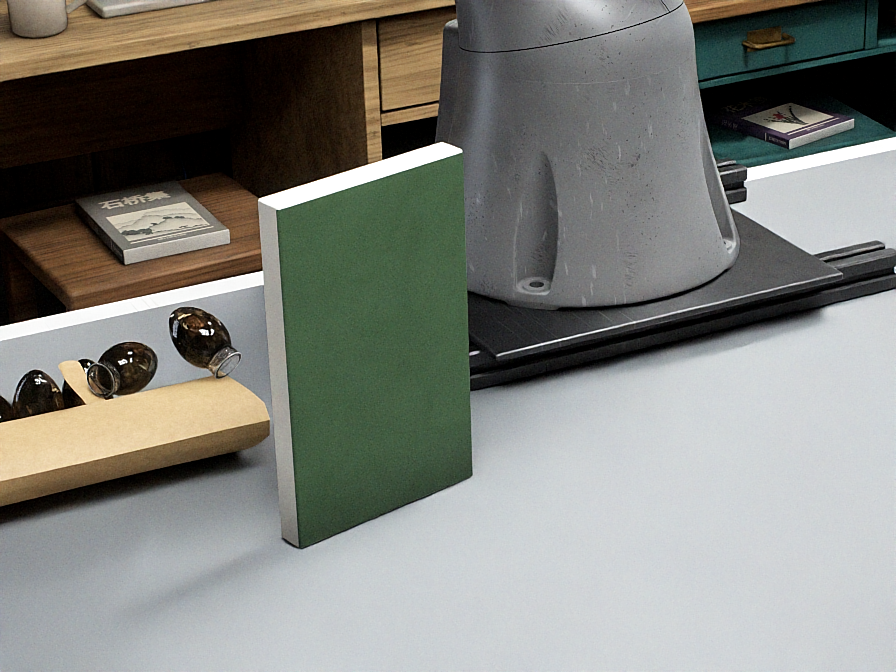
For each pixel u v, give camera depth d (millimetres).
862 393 1545
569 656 1257
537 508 1412
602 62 1560
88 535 1398
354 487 1386
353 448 1375
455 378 1413
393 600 1317
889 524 1380
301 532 1369
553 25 1558
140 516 1418
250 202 3067
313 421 1347
